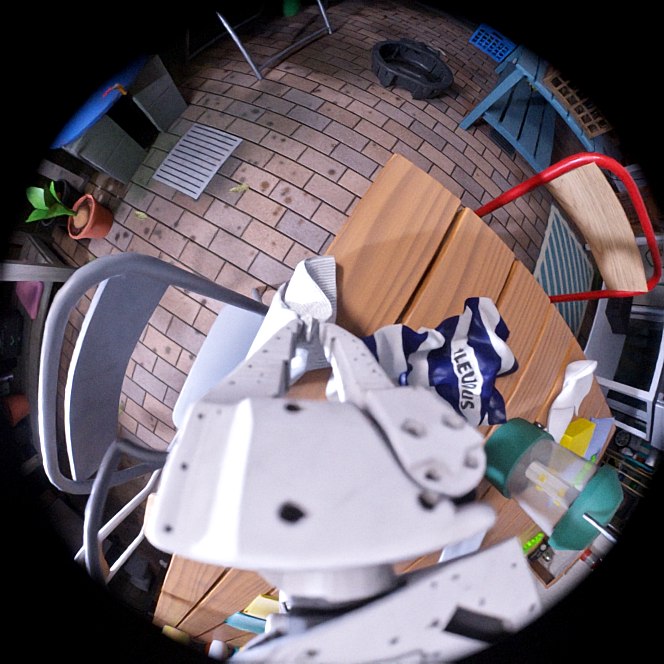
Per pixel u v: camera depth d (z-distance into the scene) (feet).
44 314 1.736
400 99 2.674
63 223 1.836
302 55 2.298
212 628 0.850
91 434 0.678
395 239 0.597
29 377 1.719
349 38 2.288
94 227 1.999
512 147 3.021
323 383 0.624
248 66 2.216
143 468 0.996
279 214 2.766
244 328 1.475
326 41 2.263
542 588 2.059
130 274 0.587
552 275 3.479
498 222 3.185
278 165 2.656
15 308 1.508
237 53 2.077
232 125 2.439
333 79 2.483
